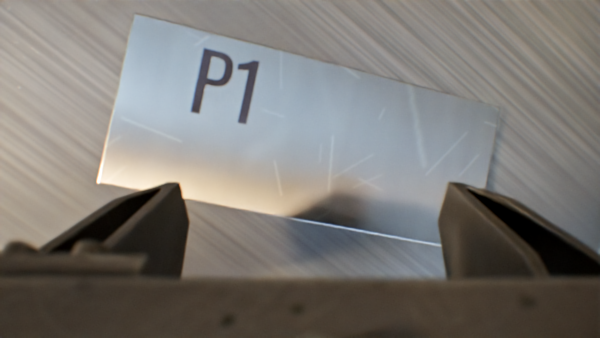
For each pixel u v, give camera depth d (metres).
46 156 0.118
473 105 0.141
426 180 0.138
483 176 0.142
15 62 0.116
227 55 0.125
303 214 0.131
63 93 0.119
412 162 0.137
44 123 0.118
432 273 0.141
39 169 0.118
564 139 0.150
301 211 0.131
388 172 0.136
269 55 0.128
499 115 0.145
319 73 0.131
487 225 0.080
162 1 0.123
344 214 0.133
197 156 0.125
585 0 0.150
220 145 0.126
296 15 0.131
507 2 0.144
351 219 0.134
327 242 0.134
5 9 0.116
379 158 0.135
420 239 0.138
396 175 0.136
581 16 0.150
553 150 0.149
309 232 0.133
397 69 0.137
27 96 0.117
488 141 0.142
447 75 0.141
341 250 0.135
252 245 0.130
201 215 0.127
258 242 0.130
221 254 0.128
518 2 0.145
